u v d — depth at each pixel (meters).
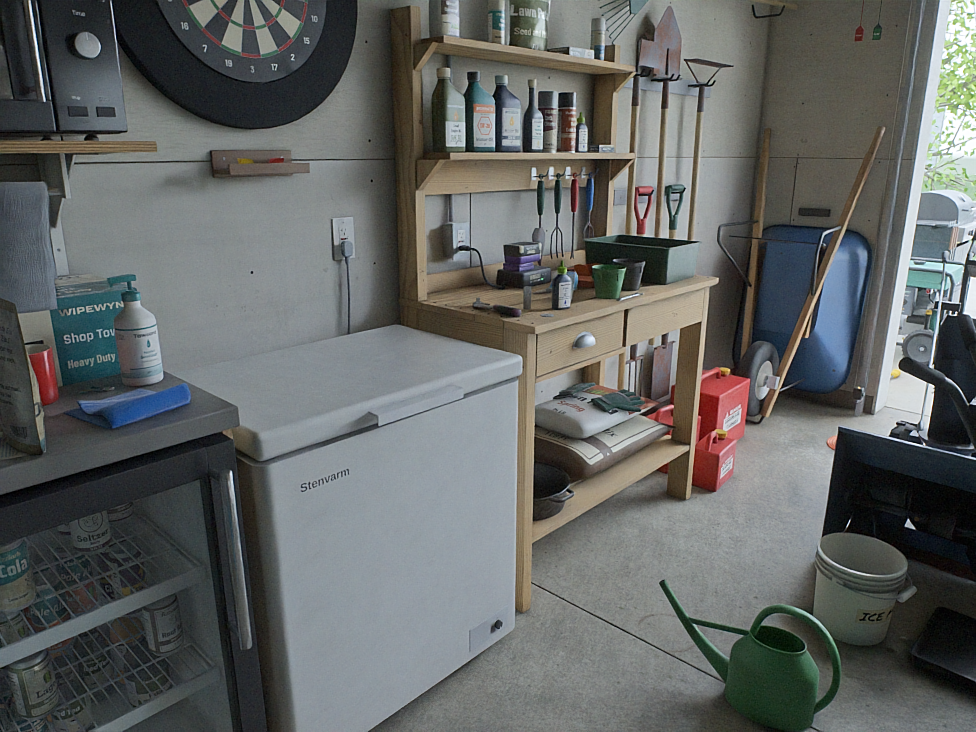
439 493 1.667
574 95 2.424
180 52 1.587
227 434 1.257
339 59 1.886
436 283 2.311
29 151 1.099
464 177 2.308
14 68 1.081
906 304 4.664
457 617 1.810
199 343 1.793
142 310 1.307
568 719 1.743
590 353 2.134
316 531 1.422
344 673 1.557
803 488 2.949
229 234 1.794
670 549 2.496
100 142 1.170
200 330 1.788
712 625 1.810
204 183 1.721
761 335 3.777
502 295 2.267
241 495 1.370
